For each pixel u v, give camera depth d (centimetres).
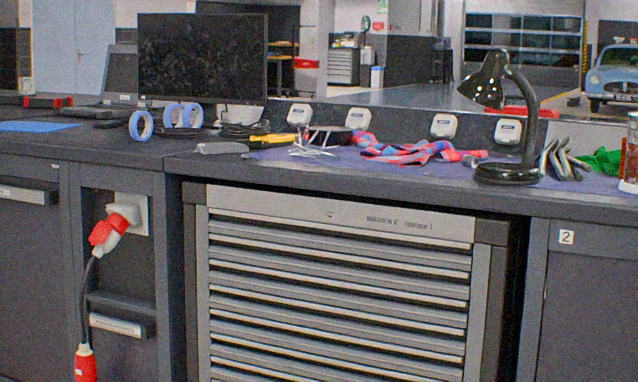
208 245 214.8
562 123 235.2
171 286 223.2
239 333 215.0
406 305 192.9
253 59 266.8
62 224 234.9
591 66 2151.5
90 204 234.2
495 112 265.9
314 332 204.3
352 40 1972.1
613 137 227.4
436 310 189.8
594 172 204.8
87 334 238.6
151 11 1096.3
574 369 177.0
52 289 243.5
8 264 250.7
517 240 213.4
